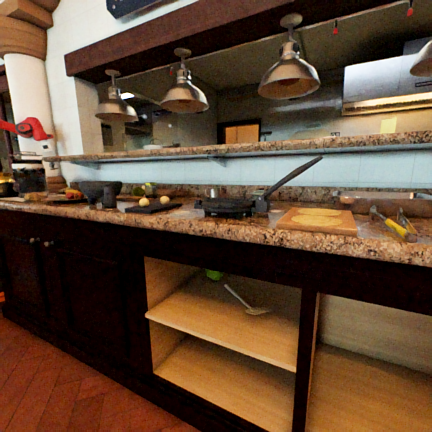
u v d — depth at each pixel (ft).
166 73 11.575
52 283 4.346
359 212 2.731
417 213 2.480
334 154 3.623
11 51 5.889
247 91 15.455
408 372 3.519
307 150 3.133
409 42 10.262
